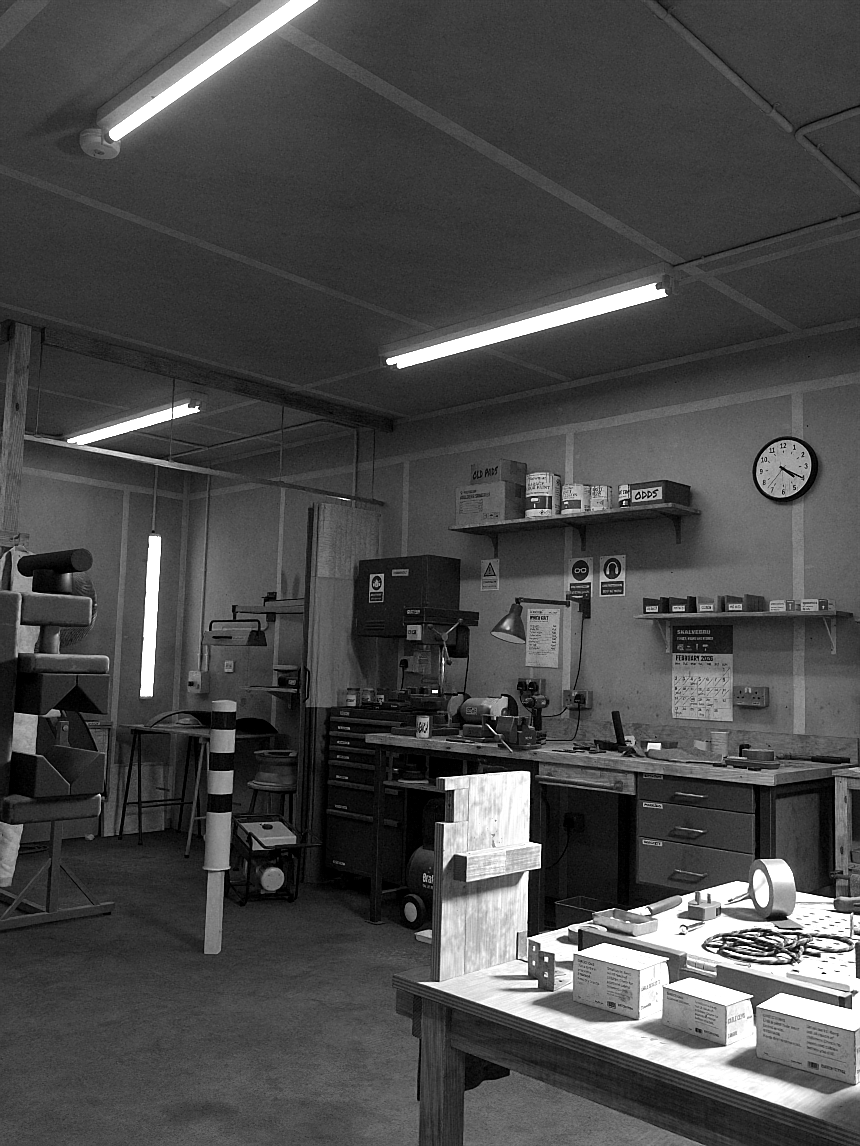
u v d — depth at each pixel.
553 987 1.351
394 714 5.249
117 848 6.546
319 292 4.037
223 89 2.625
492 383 5.249
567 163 2.956
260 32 2.244
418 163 2.981
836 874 3.564
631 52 2.420
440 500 5.748
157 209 3.335
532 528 5.185
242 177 3.098
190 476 7.639
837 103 2.609
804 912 1.843
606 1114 2.808
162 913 4.897
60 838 4.681
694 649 4.533
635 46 2.396
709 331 4.363
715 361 4.590
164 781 7.403
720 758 3.913
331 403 5.742
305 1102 2.829
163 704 7.425
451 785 1.413
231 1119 2.711
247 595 6.988
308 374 5.182
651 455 4.786
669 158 2.911
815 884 3.809
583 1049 1.179
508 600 5.329
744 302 4.011
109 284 4.015
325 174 3.064
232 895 5.318
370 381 5.277
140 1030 3.343
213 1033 3.335
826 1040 1.090
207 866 4.259
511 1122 2.741
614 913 1.752
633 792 3.860
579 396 5.116
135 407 5.961
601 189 3.109
